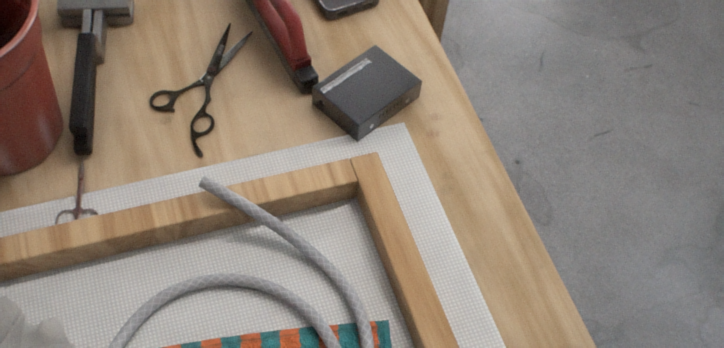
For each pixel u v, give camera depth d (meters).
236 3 0.873
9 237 0.677
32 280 0.690
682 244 1.778
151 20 0.856
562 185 1.852
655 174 1.876
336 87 0.779
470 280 0.702
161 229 0.691
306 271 0.702
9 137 0.698
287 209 0.725
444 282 0.701
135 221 0.689
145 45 0.837
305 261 0.708
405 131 0.787
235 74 0.820
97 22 0.819
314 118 0.793
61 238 0.678
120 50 0.833
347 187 0.723
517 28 2.113
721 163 1.899
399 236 0.689
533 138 1.922
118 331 0.668
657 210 1.823
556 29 2.115
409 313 0.656
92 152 0.758
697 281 1.730
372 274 0.703
